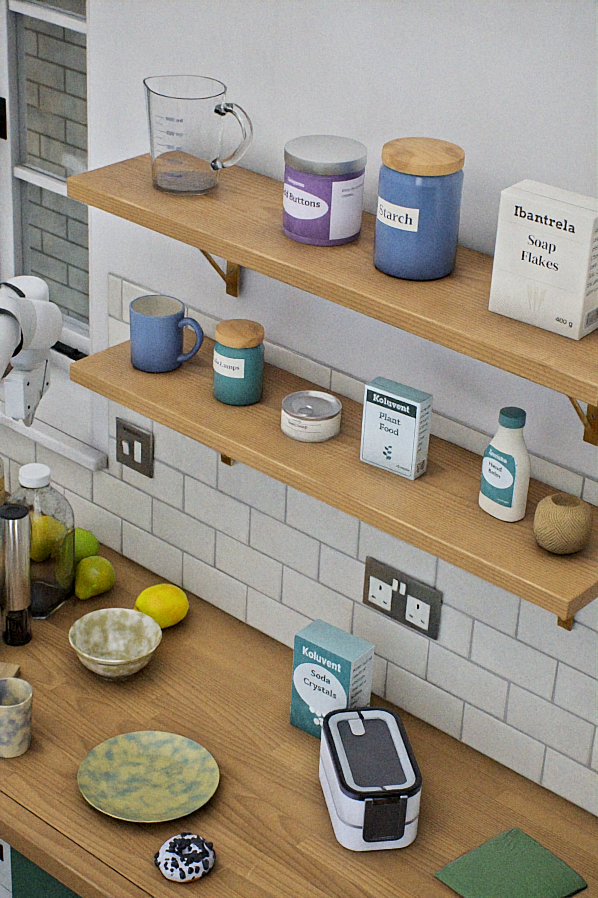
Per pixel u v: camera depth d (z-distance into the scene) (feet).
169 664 9.600
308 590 9.516
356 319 8.637
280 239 7.944
